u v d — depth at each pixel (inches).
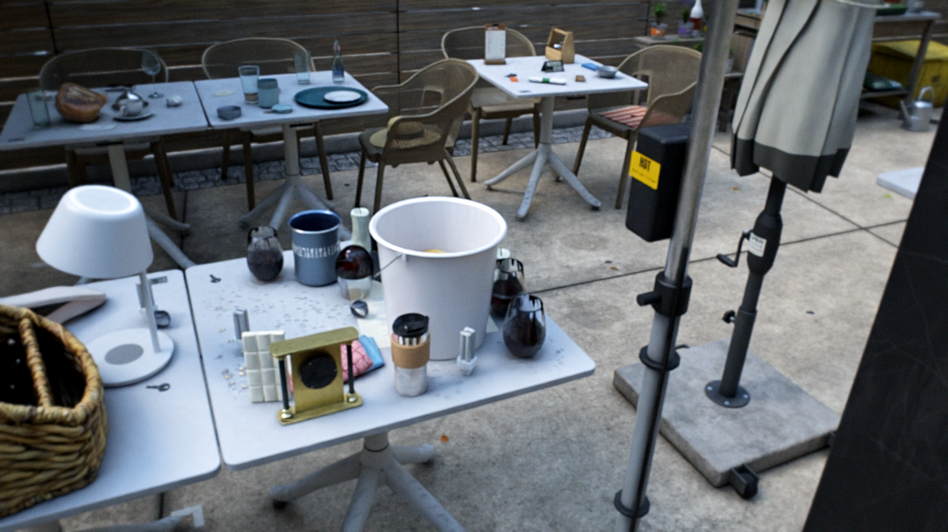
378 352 58.42
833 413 93.59
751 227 153.27
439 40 185.57
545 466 88.23
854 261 140.30
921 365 9.83
